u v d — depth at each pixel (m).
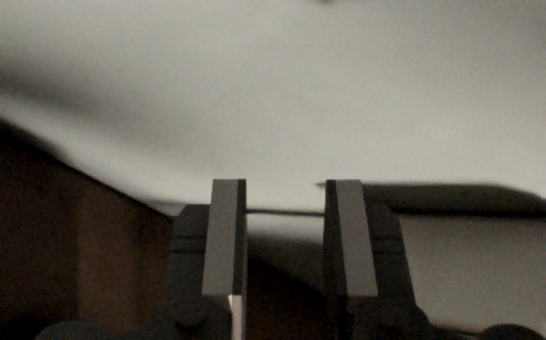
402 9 0.186
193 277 0.157
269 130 0.290
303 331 0.540
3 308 0.427
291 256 0.475
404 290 0.154
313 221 0.385
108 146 0.385
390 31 0.197
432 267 0.296
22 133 0.418
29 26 0.274
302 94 0.250
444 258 0.294
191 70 0.262
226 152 0.331
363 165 0.291
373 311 0.142
